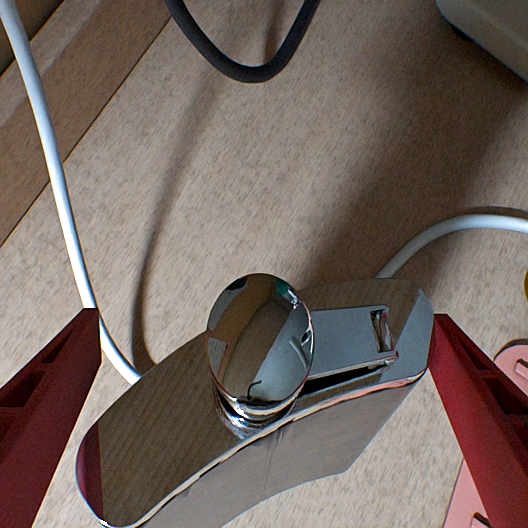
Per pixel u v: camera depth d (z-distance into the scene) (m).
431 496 0.260
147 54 0.325
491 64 0.335
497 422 0.113
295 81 0.324
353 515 0.256
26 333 0.273
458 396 0.135
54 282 0.281
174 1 0.244
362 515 0.256
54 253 0.286
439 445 0.267
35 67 0.196
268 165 0.307
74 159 0.302
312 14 0.339
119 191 0.298
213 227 0.294
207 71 0.323
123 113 0.312
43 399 0.117
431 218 0.303
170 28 0.331
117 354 0.260
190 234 0.293
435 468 0.264
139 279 0.284
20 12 0.254
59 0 0.272
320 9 0.341
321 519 0.255
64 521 0.249
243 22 0.335
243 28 0.333
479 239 0.300
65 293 0.280
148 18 0.312
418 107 0.323
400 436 0.267
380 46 0.335
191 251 0.290
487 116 0.324
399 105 0.323
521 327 0.287
